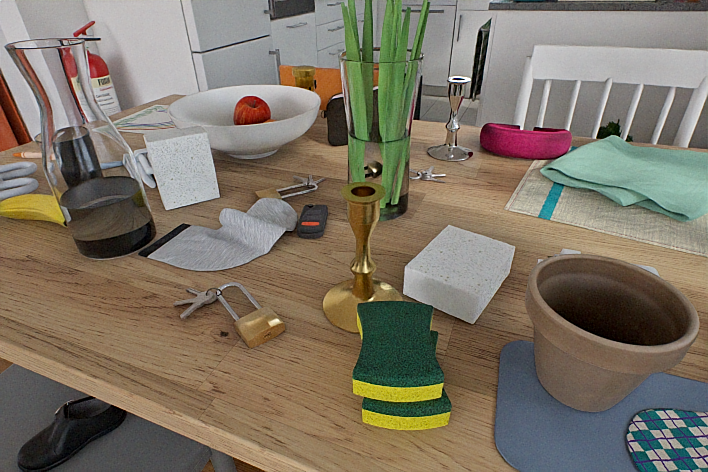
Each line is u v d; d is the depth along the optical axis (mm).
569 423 345
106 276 522
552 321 309
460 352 412
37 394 720
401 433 342
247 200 686
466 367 396
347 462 323
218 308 470
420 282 459
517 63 2004
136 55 2007
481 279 442
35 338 437
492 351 412
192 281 511
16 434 660
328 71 1258
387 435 341
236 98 941
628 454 324
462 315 443
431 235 589
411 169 752
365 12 509
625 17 1773
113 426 658
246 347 421
